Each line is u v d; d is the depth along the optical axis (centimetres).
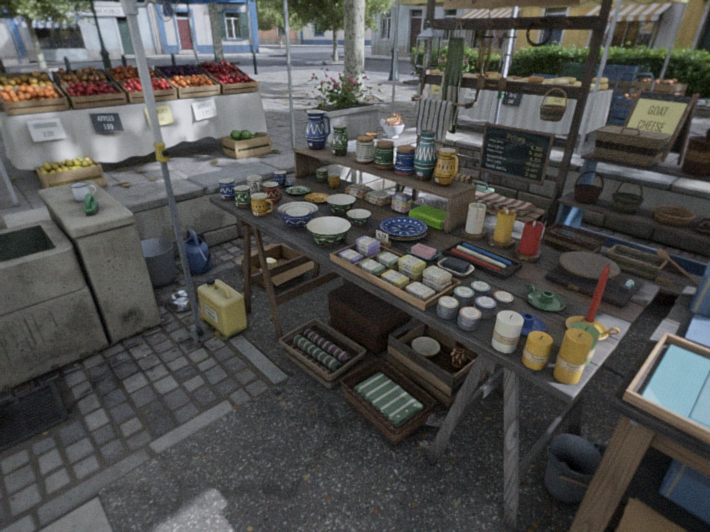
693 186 320.4
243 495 158.9
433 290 137.7
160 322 250.0
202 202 322.3
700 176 249.6
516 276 152.5
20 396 201.6
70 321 213.1
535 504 155.9
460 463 170.7
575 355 101.2
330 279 255.4
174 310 261.4
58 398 200.6
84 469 168.4
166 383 209.5
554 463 151.9
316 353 212.0
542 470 168.0
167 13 164.3
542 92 297.1
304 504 155.9
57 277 201.7
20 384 209.5
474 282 143.6
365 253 163.3
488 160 345.0
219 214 335.9
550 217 324.9
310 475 166.0
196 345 234.8
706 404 92.5
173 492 159.9
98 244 210.4
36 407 196.0
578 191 280.7
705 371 101.6
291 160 382.8
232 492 159.9
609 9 257.2
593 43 267.2
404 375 212.4
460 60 329.9
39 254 196.4
